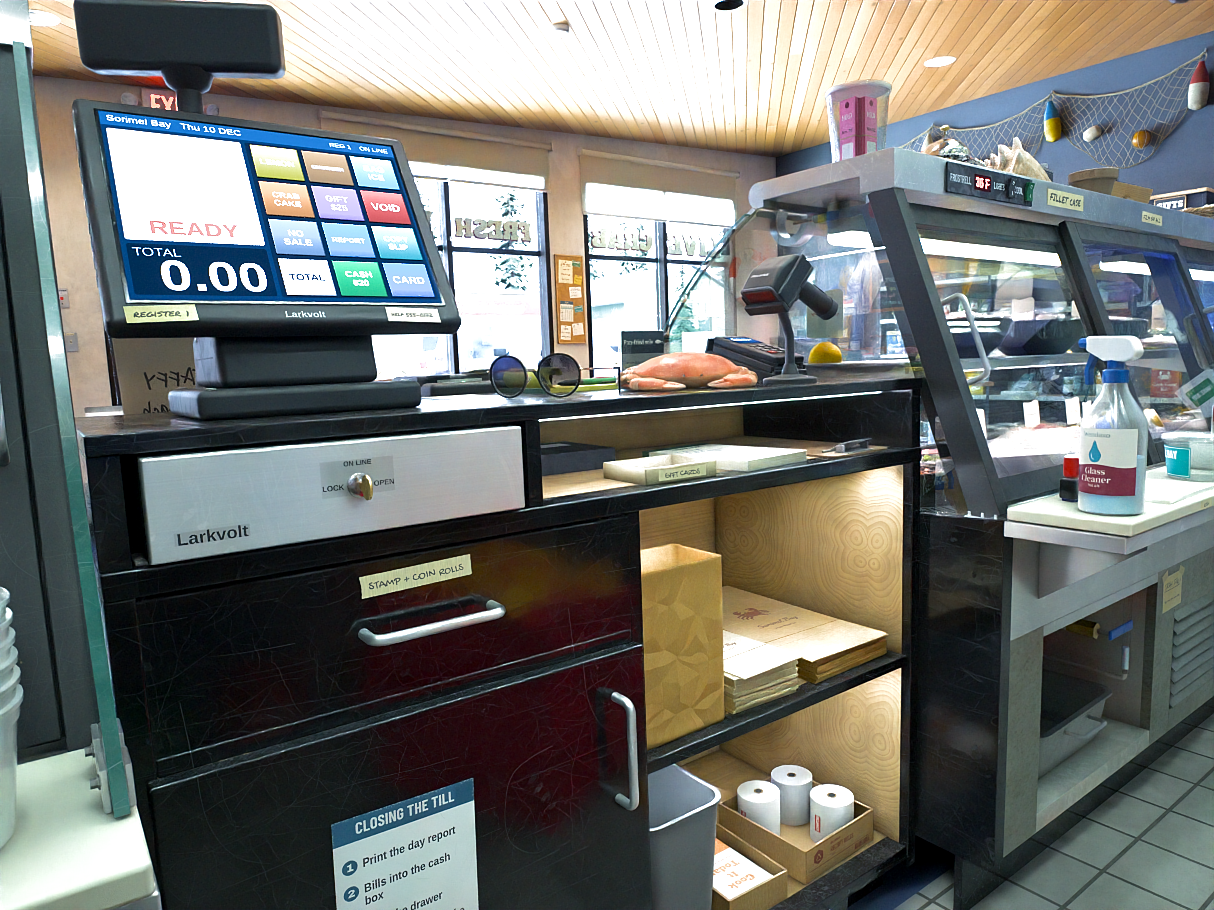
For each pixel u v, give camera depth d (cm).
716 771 169.2
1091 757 156.9
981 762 130.5
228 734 72.7
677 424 152.4
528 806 90.4
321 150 96.7
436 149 605.1
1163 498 122.9
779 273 119.0
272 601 74.1
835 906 137.0
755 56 515.7
